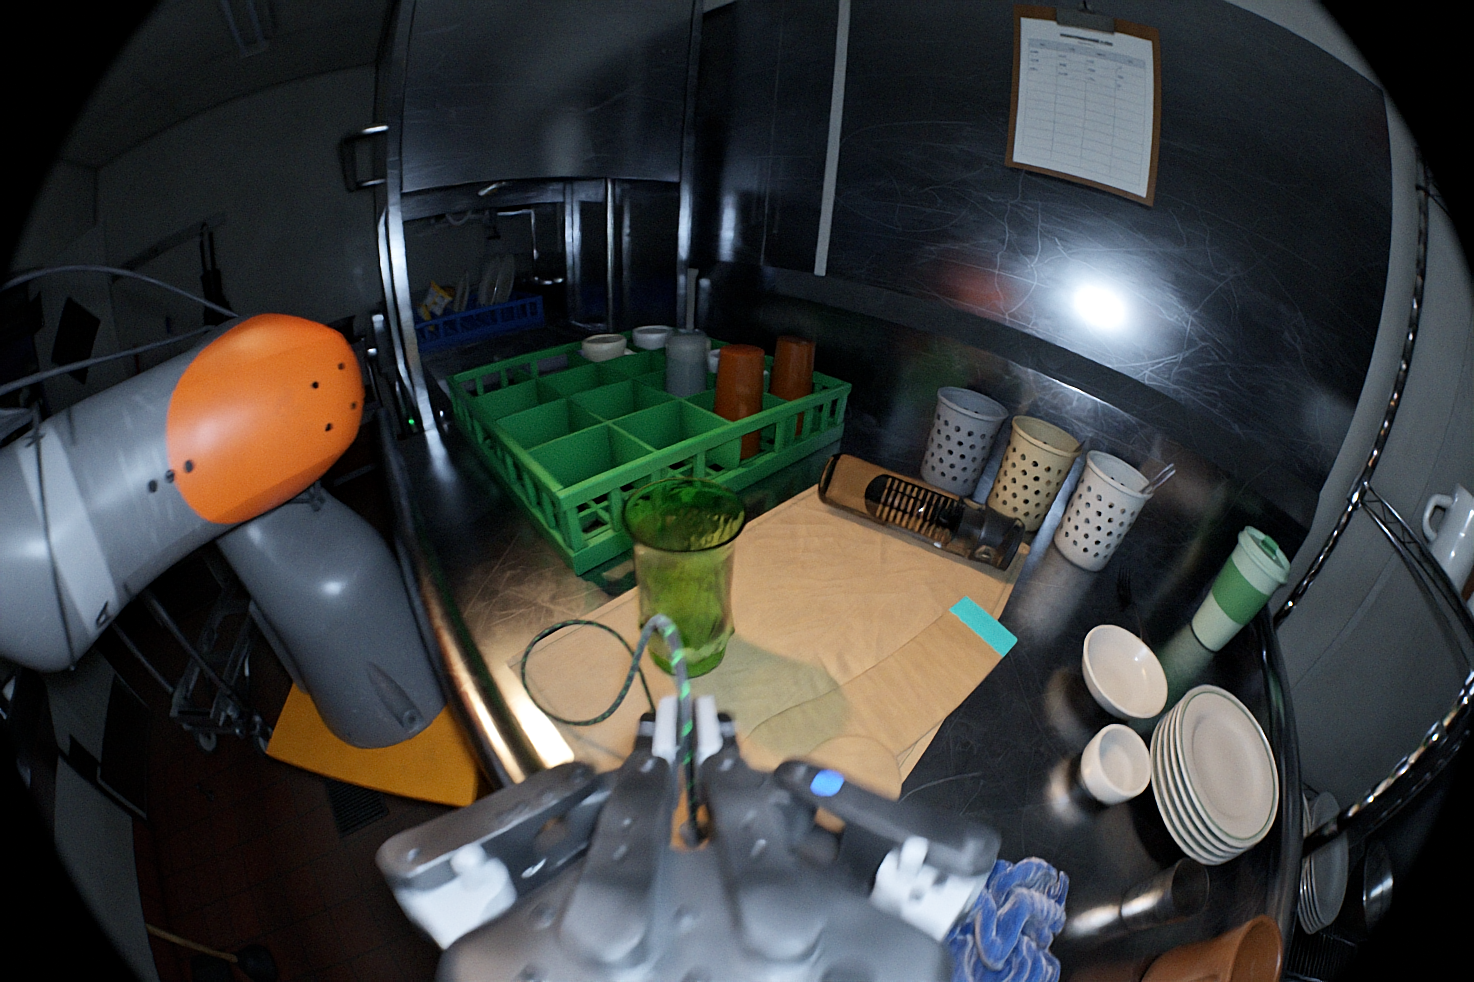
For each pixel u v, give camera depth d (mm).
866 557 482
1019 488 522
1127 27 169
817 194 693
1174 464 416
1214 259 281
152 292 575
